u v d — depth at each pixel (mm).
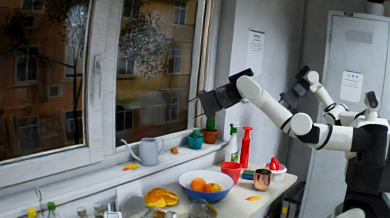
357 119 1223
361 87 1900
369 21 1798
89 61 977
